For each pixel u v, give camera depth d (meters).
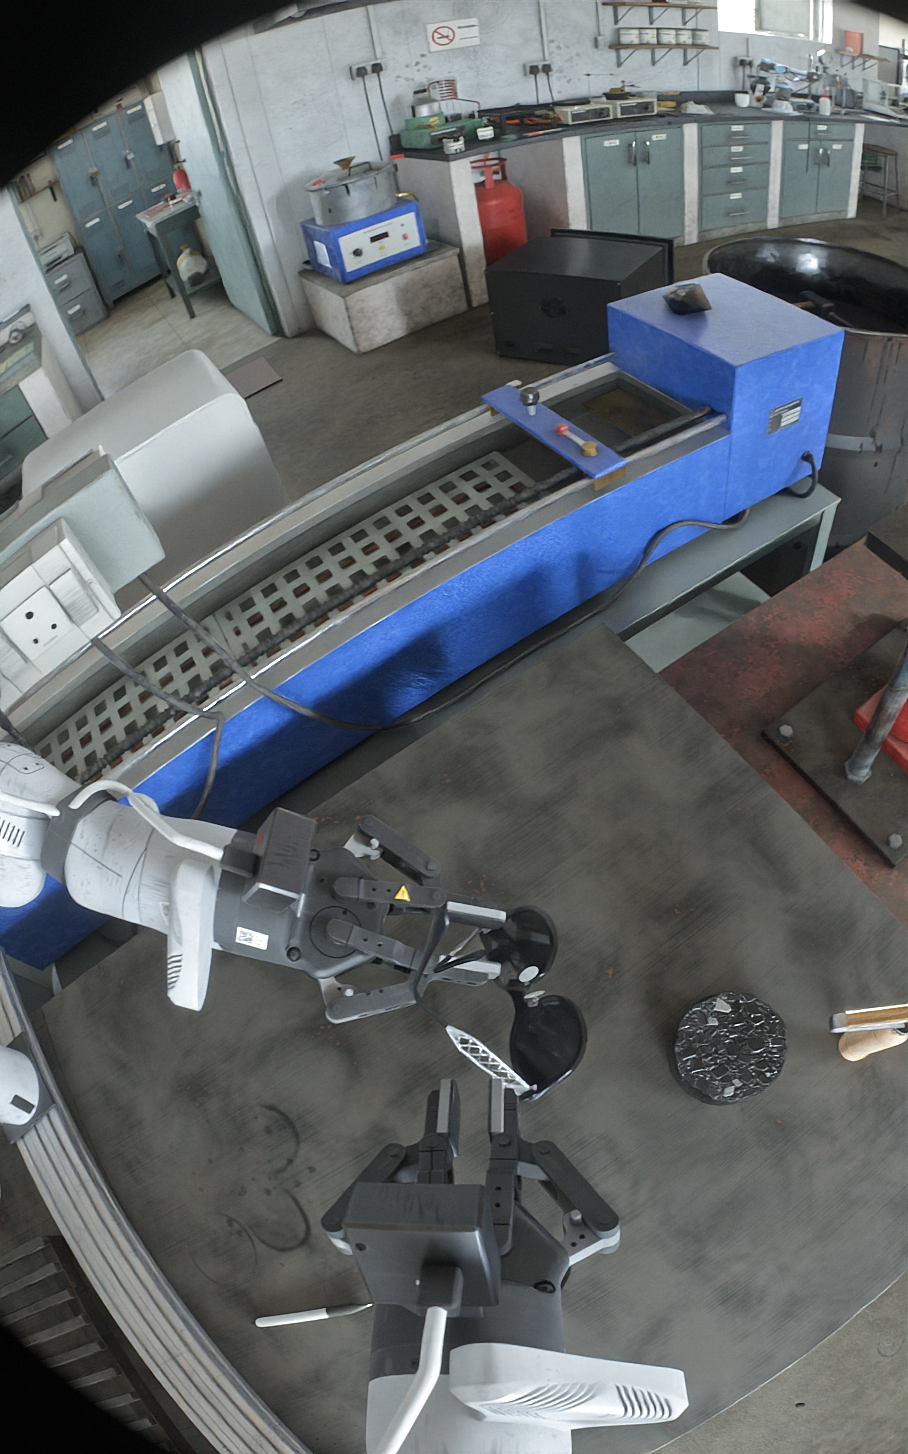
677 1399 0.164
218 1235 0.533
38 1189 0.538
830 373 1.054
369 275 2.560
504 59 2.284
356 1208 0.178
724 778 0.754
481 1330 0.189
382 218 2.342
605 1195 0.556
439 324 2.894
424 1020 0.648
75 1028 0.643
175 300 3.798
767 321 0.998
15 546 0.390
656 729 0.788
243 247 2.572
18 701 0.843
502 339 2.571
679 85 2.839
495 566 0.941
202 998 0.354
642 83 2.741
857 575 1.121
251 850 0.387
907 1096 0.573
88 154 2.845
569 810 0.748
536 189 2.815
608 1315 0.495
